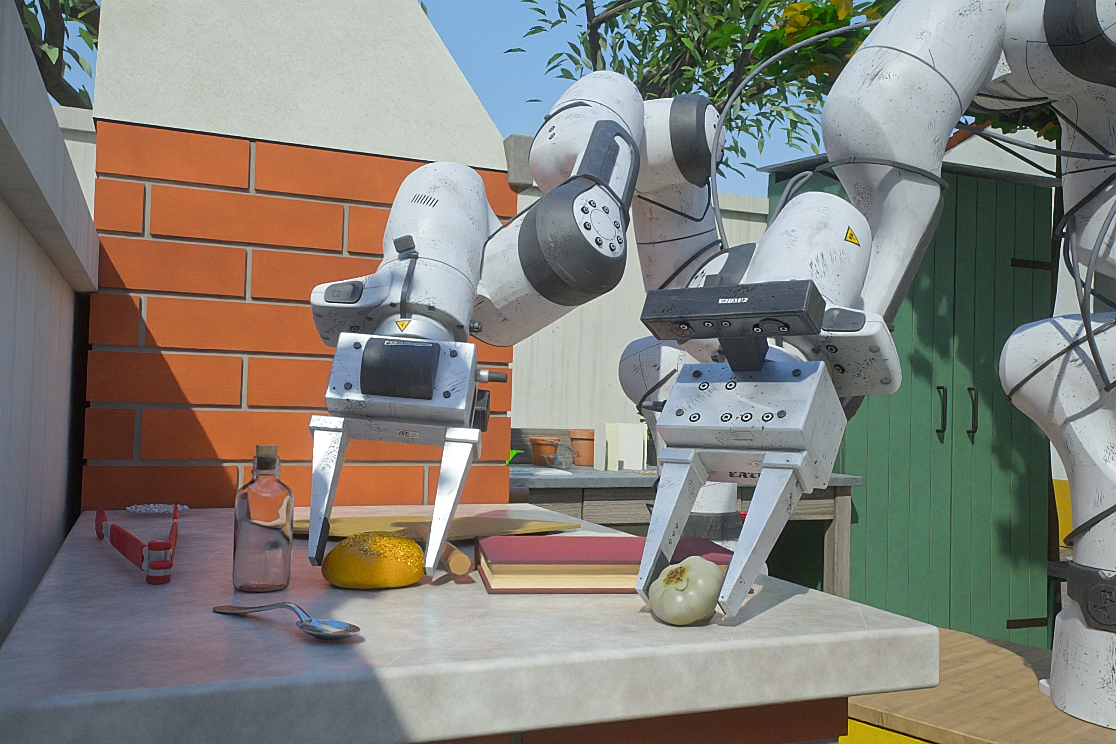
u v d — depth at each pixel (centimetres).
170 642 53.3
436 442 78.7
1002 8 84.6
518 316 86.8
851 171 86.1
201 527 99.1
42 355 82.8
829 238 75.2
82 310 125.3
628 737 57.4
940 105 82.6
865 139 83.2
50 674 46.9
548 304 84.9
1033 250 357.7
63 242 75.6
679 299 67.9
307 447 120.8
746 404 66.7
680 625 60.6
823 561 331.8
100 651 51.1
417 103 131.8
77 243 82.3
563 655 52.9
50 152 60.1
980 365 346.8
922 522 335.6
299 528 93.6
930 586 336.4
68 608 61.0
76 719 43.6
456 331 80.8
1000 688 101.4
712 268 82.4
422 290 78.6
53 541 99.8
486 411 85.2
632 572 71.1
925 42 82.4
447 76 136.5
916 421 335.3
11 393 65.7
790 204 80.5
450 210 83.7
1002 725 89.3
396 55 135.0
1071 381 94.6
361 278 80.2
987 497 347.1
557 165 100.3
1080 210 92.4
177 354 115.2
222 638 54.4
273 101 123.0
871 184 84.9
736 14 515.8
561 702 52.5
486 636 56.4
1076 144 91.9
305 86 126.1
